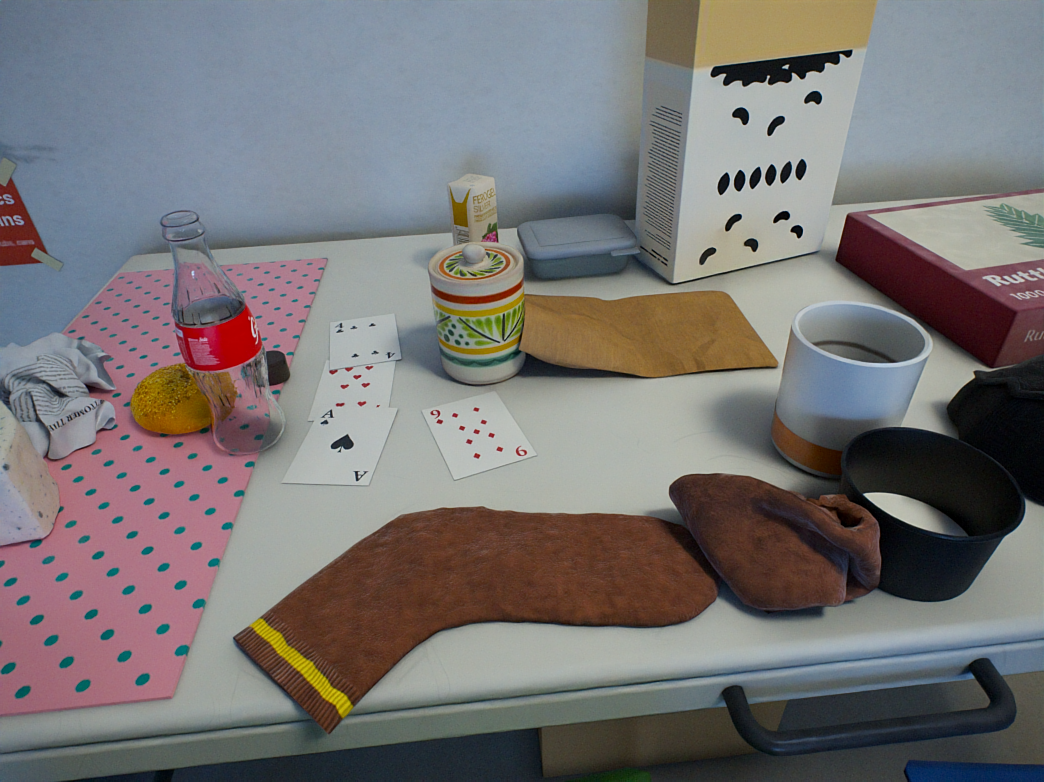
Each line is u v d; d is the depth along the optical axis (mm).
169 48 728
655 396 534
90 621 375
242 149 795
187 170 802
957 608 364
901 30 787
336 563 397
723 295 655
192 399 503
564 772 994
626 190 867
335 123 788
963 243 618
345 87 766
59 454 488
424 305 675
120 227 834
